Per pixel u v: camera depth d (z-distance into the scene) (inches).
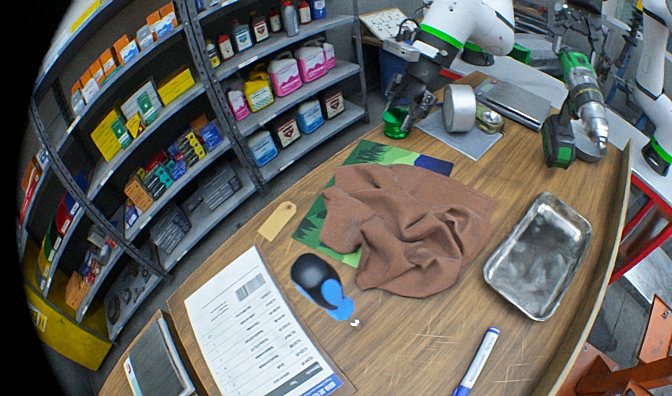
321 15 55.21
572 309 14.27
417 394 11.89
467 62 38.99
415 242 17.04
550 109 27.11
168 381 8.97
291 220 18.78
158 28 21.11
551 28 13.34
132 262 42.30
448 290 15.69
